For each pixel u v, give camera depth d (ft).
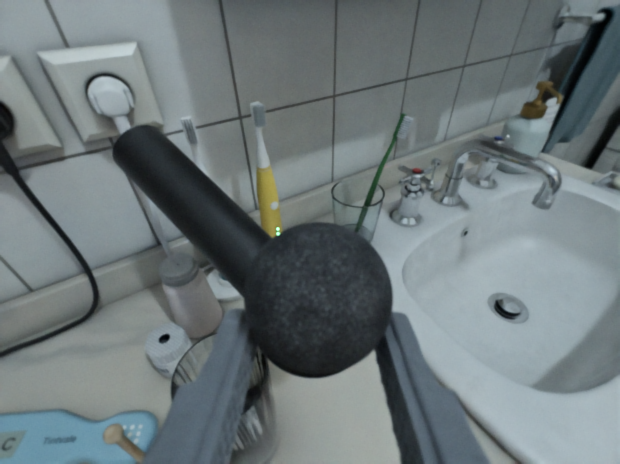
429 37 1.656
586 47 2.297
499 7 1.818
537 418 0.966
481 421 0.981
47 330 1.315
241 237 0.679
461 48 1.831
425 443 0.223
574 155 3.962
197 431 0.226
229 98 1.264
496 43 1.976
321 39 1.341
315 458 0.945
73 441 0.952
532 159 1.394
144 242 1.403
